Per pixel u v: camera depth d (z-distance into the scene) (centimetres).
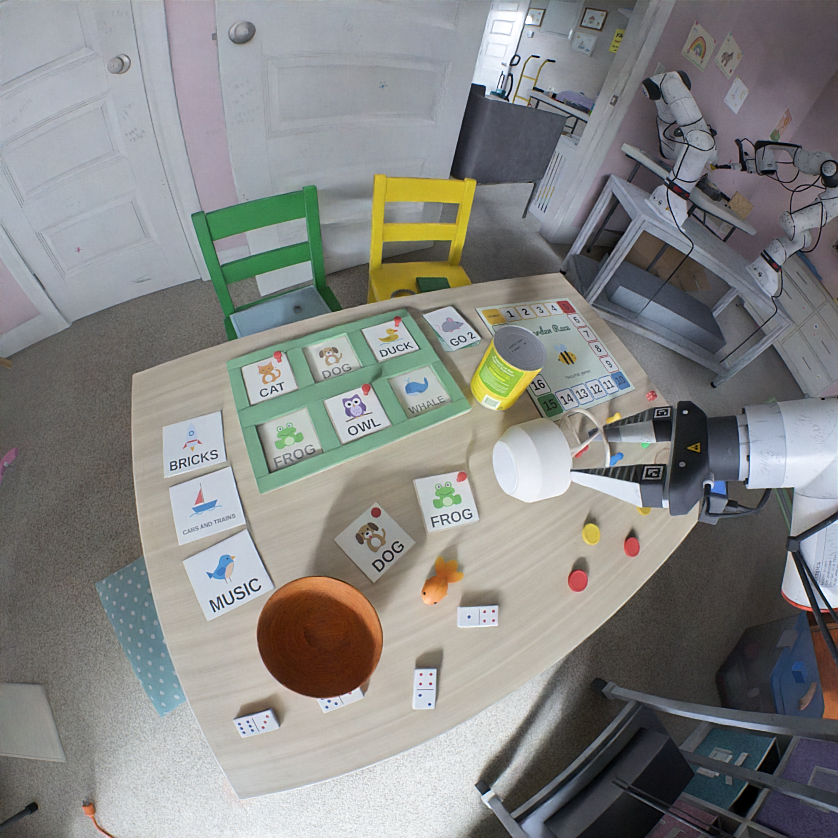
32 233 59.0
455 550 35.8
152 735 42.4
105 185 65.8
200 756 43.3
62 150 46.4
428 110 85.8
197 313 109.7
